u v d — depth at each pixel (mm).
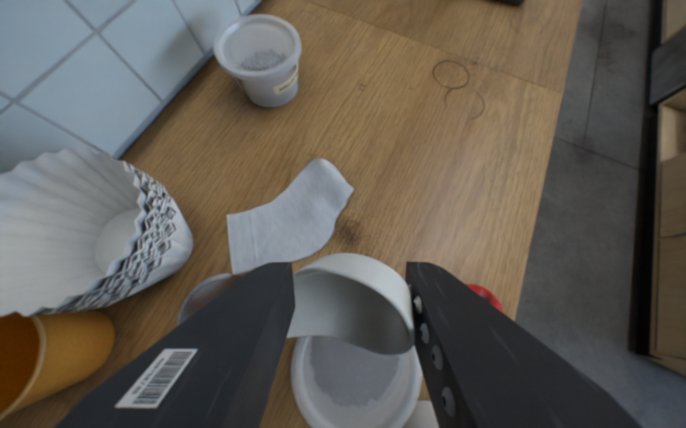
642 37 1852
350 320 119
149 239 214
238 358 64
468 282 324
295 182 357
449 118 410
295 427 267
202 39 401
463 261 333
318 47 450
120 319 293
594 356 1126
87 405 53
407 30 474
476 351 66
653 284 1140
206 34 404
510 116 417
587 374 1100
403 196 361
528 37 482
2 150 251
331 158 376
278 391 276
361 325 114
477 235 346
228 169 363
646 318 1155
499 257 337
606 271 1257
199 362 63
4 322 240
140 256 211
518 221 355
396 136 394
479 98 427
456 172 377
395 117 406
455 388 59
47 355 214
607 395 56
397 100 418
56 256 243
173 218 247
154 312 297
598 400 54
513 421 50
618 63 1751
